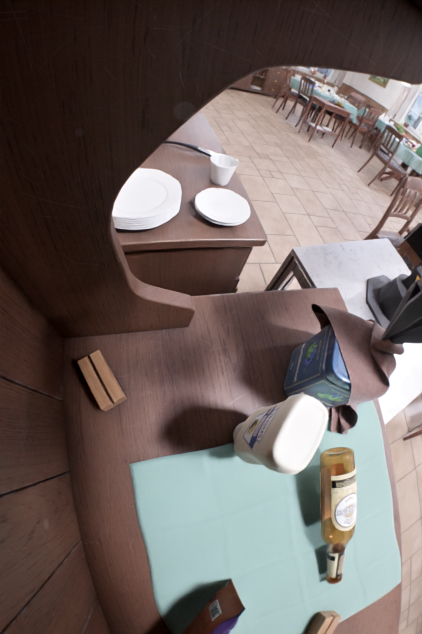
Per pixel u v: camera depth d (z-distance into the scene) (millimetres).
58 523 177
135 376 322
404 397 448
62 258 185
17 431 164
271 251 1706
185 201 609
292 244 1776
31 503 147
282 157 2489
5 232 142
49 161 108
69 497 226
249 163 2268
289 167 2389
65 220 151
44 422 220
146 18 53
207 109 2993
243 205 599
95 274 214
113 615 162
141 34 60
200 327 368
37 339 238
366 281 586
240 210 594
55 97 77
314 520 257
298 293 424
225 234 573
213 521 249
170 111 100
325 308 264
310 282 561
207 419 311
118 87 82
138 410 303
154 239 535
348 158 3024
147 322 325
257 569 219
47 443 215
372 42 57
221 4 50
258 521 254
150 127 107
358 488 281
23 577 88
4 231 141
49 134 94
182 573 210
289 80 2844
